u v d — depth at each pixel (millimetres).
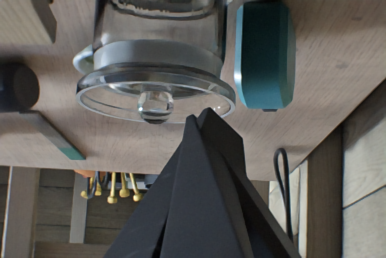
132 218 134
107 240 2621
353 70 723
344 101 822
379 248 918
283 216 1587
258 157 1116
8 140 1087
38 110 919
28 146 1119
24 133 1040
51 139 1043
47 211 2629
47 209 2631
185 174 134
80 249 1403
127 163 1205
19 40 568
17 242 1353
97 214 2637
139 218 133
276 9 570
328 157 1124
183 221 124
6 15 522
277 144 1031
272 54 562
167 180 137
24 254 1350
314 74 740
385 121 925
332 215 1106
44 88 829
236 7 593
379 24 612
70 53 715
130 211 2646
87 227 2627
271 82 563
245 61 565
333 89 783
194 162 135
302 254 1113
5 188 2637
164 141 1046
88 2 597
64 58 730
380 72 725
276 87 565
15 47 706
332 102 828
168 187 135
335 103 831
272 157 1111
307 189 1112
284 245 134
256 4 576
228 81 774
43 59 735
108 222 2634
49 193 2643
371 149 977
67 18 631
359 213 1015
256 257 133
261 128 951
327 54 684
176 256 118
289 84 582
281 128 947
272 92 569
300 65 716
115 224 2634
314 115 882
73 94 846
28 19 527
